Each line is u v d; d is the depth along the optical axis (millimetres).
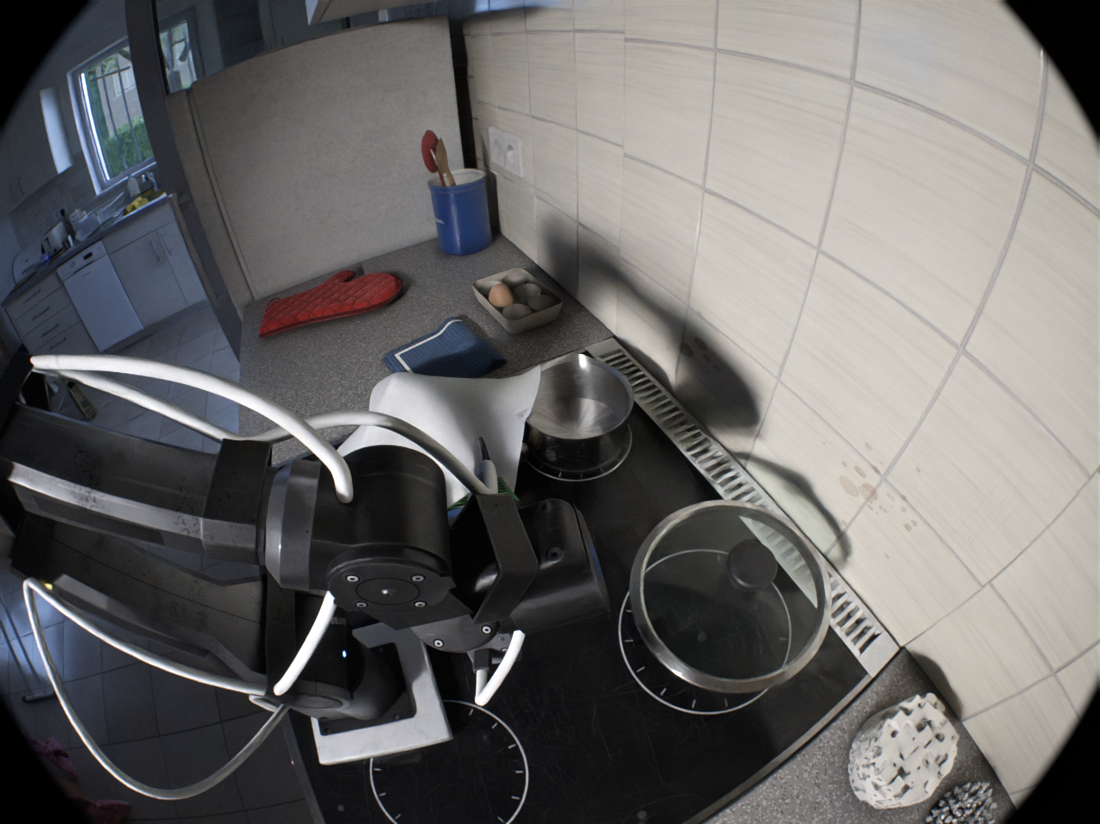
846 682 363
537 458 577
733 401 549
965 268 235
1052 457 199
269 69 646
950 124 195
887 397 342
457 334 757
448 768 340
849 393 382
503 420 551
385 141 868
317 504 172
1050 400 194
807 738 332
